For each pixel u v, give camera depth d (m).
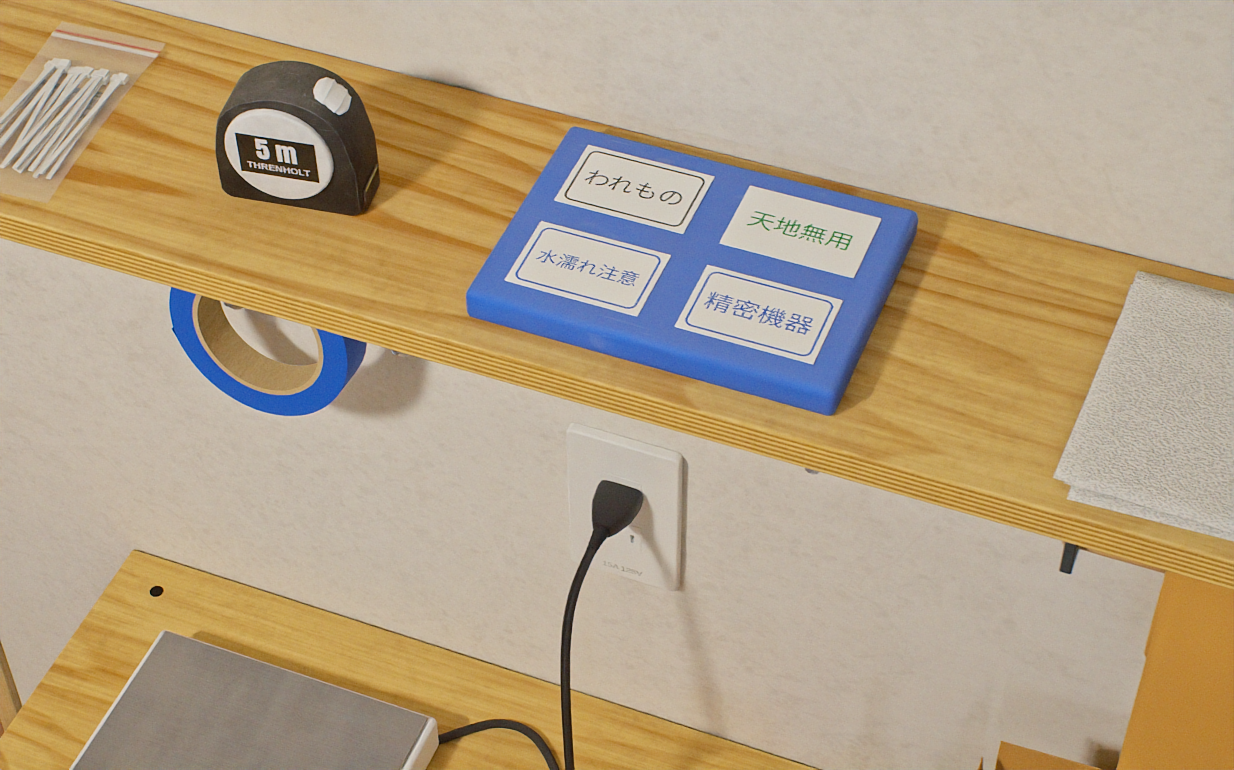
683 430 1.025
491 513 1.415
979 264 1.074
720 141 1.130
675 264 1.052
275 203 1.108
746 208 1.077
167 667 1.485
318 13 1.174
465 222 1.099
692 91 1.114
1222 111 1.006
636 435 1.310
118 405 1.488
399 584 1.508
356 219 1.101
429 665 1.527
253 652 1.536
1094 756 1.355
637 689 1.488
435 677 1.520
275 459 1.463
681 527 1.353
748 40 1.079
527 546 1.425
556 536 1.406
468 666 1.526
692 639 1.427
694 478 1.317
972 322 1.048
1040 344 1.038
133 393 1.473
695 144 1.137
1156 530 0.962
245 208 1.107
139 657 1.534
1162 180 1.044
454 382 1.340
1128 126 1.031
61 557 1.650
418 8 1.145
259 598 1.568
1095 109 1.031
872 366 1.030
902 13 1.035
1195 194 1.043
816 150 1.110
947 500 0.991
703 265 1.052
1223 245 1.057
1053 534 0.980
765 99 1.100
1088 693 1.316
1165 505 0.965
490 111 1.155
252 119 1.066
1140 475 0.976
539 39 1.128
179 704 1.465
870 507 1.276
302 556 1.529
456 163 1.128
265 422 1.439
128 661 1.532
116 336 1.436
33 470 1.583
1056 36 1.012
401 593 1.515
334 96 1.065
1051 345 1.037
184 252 1.087
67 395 1.503
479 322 1.052
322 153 1.071
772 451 1.012
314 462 1.449
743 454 1.286
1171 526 0.964
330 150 1.072
